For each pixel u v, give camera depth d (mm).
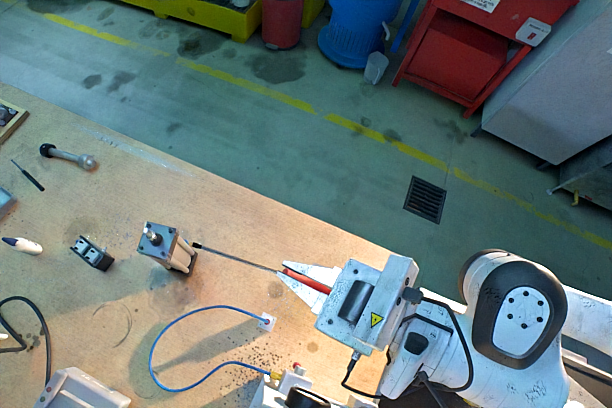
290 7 1833
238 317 656
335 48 2079
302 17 2197
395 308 274
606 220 1893
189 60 2056
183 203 741
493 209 1831
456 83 1913
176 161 781
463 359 306
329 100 2019
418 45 1809
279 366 626
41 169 738
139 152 782
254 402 589
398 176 1849
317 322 374
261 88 2007
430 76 1959
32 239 670
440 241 1716
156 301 651
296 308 675
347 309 360
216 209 743
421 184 1865
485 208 1828
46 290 631
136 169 763
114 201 726
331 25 1987
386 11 1697
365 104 2037
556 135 1660
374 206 1759
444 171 1898
